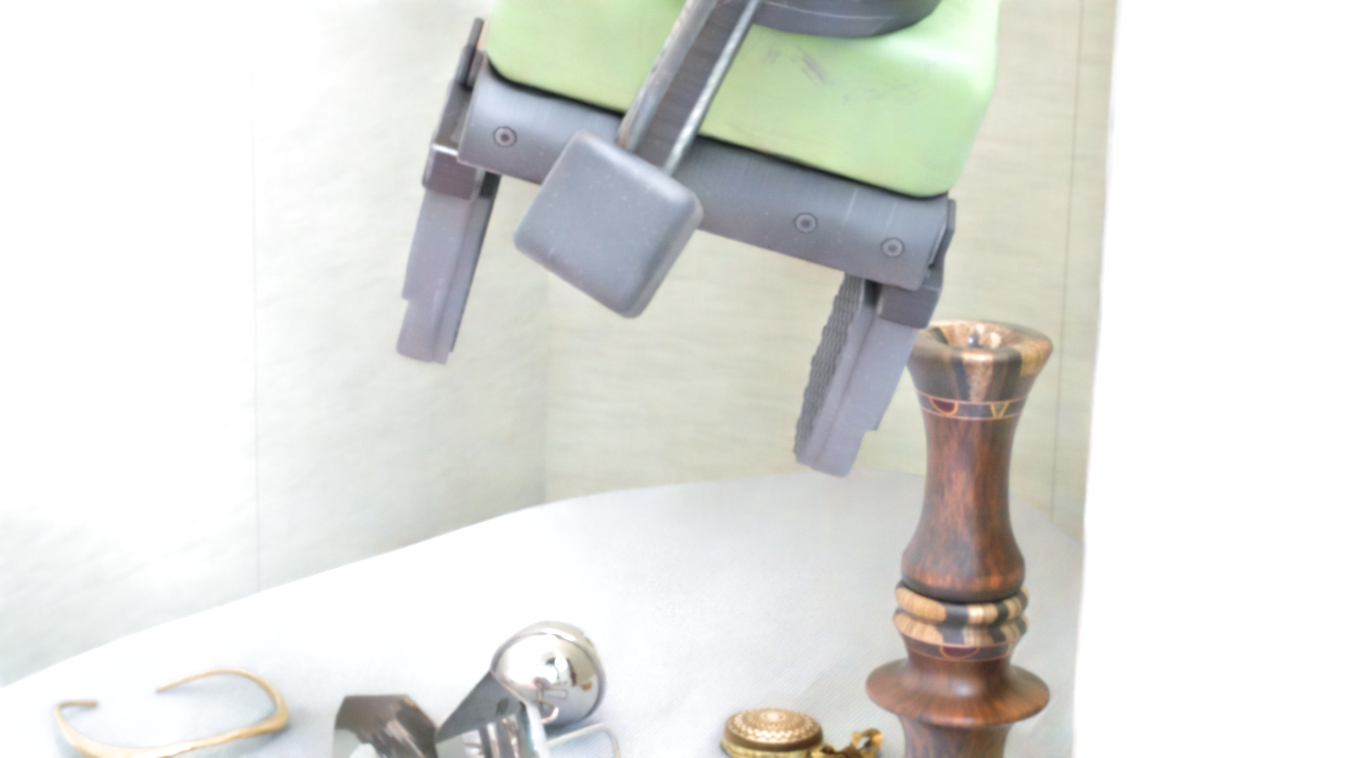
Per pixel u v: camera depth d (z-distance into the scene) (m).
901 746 0.825
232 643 0.891
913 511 1.036
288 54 1.023
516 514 1.021
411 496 1.143
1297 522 0.635
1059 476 1.153
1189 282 0.634
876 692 0.737
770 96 0.567
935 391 0.714
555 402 1.238
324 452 1.079
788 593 0.948
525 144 0.579
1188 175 0.629
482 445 1.192
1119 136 0.633
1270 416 0.633
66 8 0.906
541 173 0.583
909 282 0.589
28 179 0.900
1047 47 1.117
